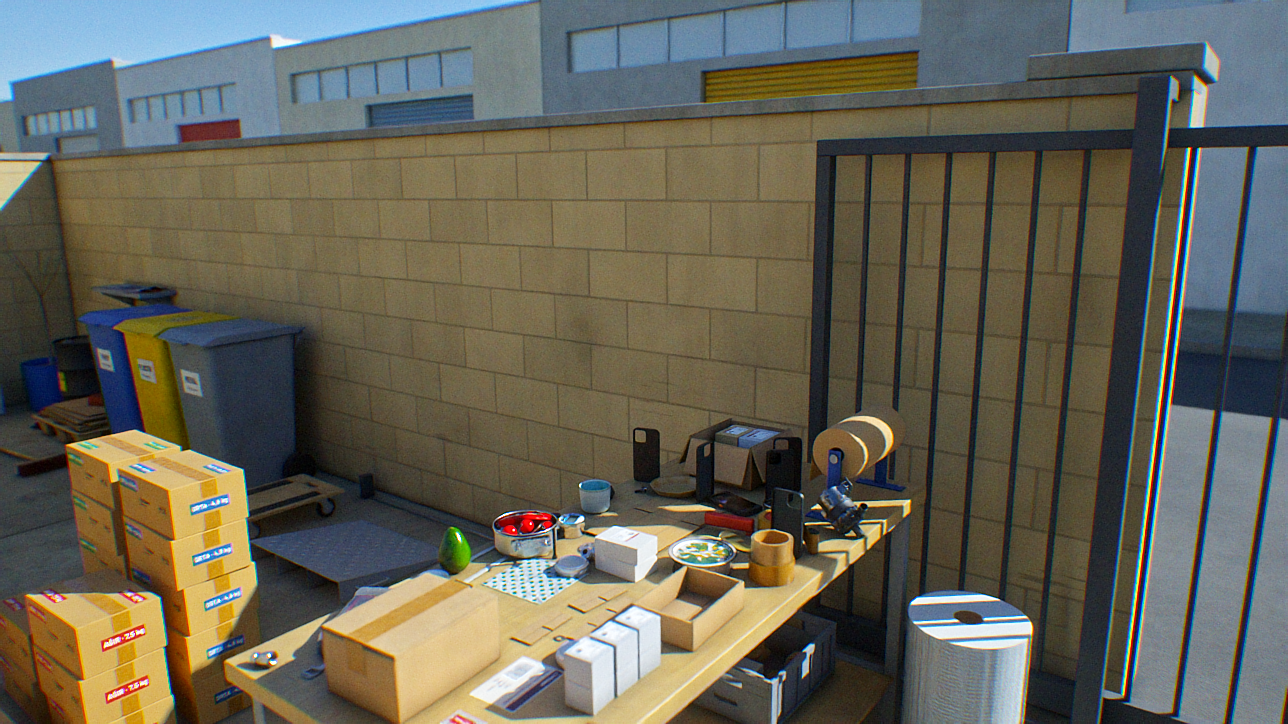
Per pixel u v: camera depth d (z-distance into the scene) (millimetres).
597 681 1441
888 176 2764
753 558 1928
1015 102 2499
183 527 2579
